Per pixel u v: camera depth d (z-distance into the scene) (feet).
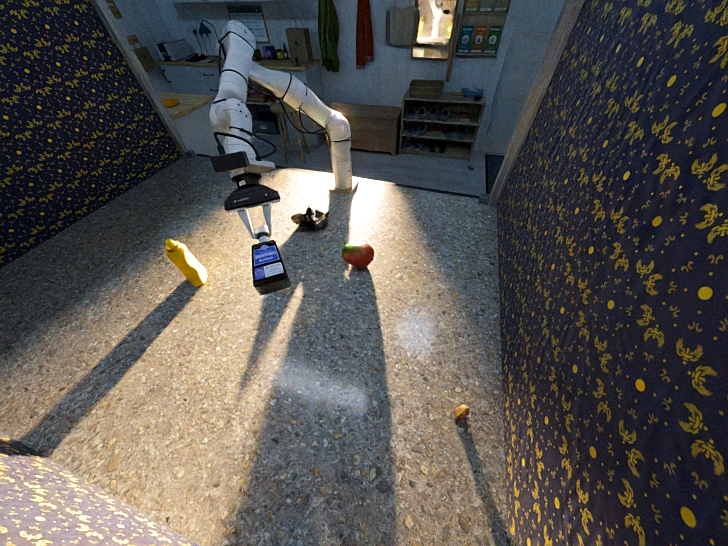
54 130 3.443
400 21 8.172
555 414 1.389
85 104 3.676
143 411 2.127
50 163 3.470
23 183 3.282
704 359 0.754
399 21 8.181
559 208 1.851
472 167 9.533
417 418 2.044
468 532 1.623
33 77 3.184
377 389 2.194
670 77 1.103
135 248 3.436
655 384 0.882
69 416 2.116
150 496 1.774
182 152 5.106
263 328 2.604
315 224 3.490
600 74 1.685
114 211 4.007
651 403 0.882
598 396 1.120
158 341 2.538
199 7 9.587
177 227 3.708
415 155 10.447
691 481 0.721
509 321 2.342
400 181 9.172
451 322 2.595
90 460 1.917
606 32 1.724
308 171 4.697
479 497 1.729
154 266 3.210
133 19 9.305
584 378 1.229
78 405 2.170
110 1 8.580
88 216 3.938
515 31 7.755
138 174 4.494
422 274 3.017
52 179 3.518
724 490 0.649
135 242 3.516
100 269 3.199
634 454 0.903
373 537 1.619
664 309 0.908
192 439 1.989
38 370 2.377
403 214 3.776
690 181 0.914
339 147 3.658
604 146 1.470
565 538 1.133
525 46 7.890
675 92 1.061
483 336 2.488
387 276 3.010
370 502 1.726
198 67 9.910
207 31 9.263
